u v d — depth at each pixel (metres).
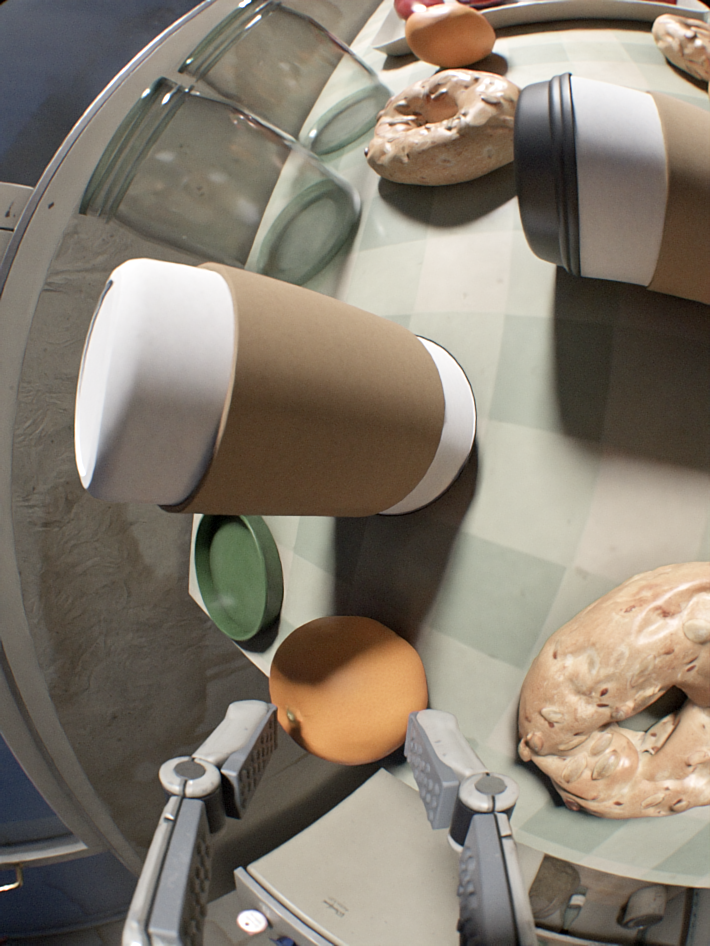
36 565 0.162
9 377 0.131
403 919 0.258
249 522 0.174
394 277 0.133
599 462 0.085
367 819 0.535
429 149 0.088
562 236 0.055
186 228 0.181
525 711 0.074
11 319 0.119
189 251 0.190
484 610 0.107
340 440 0.061
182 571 0.261
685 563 0.059
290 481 0.060
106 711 0.213
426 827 0.516
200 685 0.297
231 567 0.206
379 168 0.115
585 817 0.066
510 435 0.104
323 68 0.173
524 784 0.087
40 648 0.165
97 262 0.146
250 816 0.431
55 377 0.151
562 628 0.077
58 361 0.150
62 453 0.168
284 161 0.209
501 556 0.105
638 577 0.067
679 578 0.053
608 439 0.083
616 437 0.081
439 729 0.068
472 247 0.109
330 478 0.066
